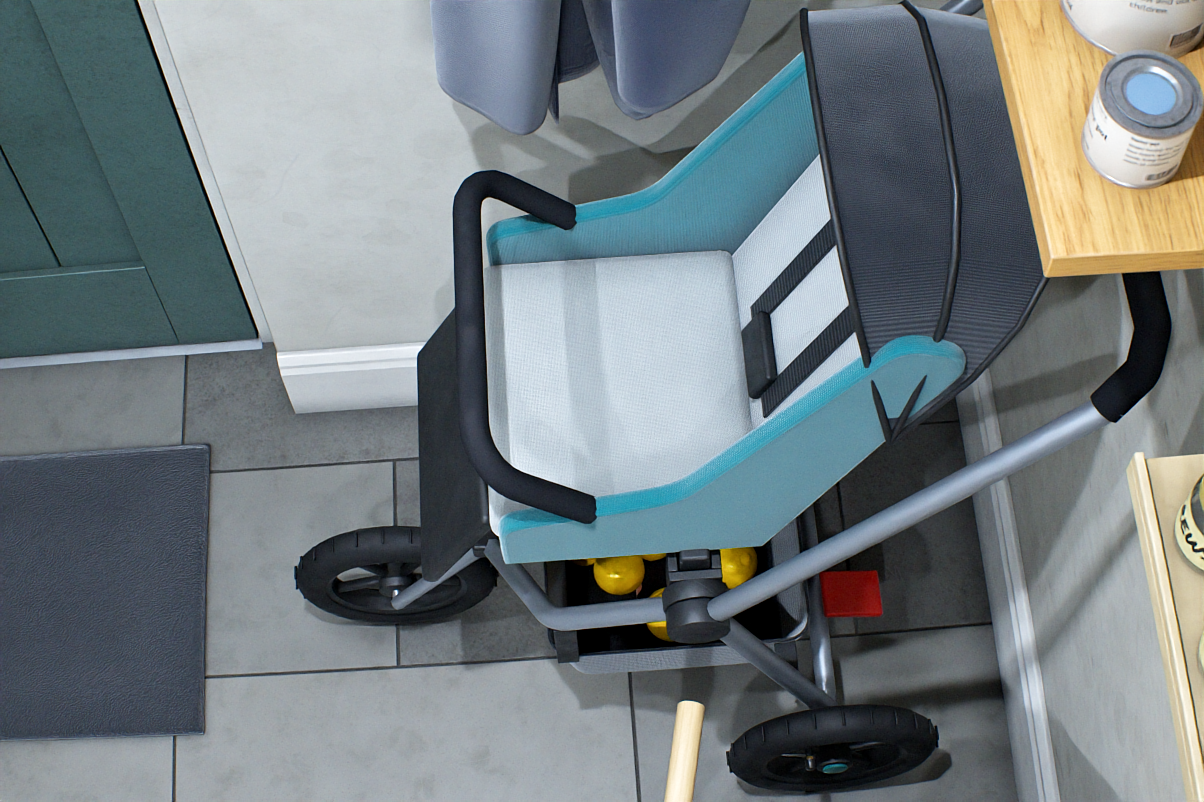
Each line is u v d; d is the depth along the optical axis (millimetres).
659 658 2119
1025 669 2195
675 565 1813
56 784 2275
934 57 1470
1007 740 2282
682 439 1815
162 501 2450
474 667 2344
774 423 1583
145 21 1930
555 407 1834
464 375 1663
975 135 1445
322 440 2499
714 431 1819
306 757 2291
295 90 1904
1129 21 1131
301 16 1797
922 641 2348
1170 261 1106
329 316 2327
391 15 1807
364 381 2450
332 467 2480
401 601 2229
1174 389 1597
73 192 2226
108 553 2419
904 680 2324
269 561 2417
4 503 2453
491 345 1870
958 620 2360
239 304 2475
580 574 2251
